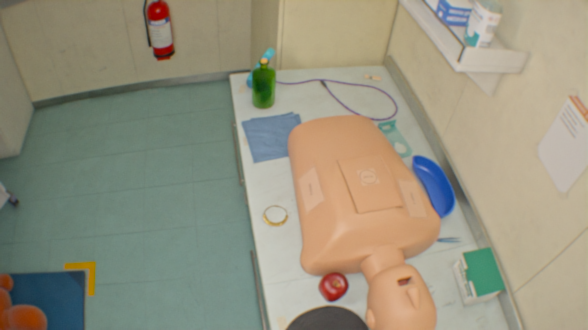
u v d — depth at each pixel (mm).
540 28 747
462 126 1187
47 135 2428
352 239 940
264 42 1909
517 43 848
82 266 1864
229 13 2401
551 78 750
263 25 1877
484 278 967
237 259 1968
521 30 819
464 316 989
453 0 900
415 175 1301
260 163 1298
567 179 738
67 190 2156
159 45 2295
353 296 1029
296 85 1553
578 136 686
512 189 964
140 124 2518
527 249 906
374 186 997
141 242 1988
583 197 688
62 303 1691
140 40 2407
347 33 1563
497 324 969
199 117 2577
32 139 2399
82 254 1908
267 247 1111
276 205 1197
